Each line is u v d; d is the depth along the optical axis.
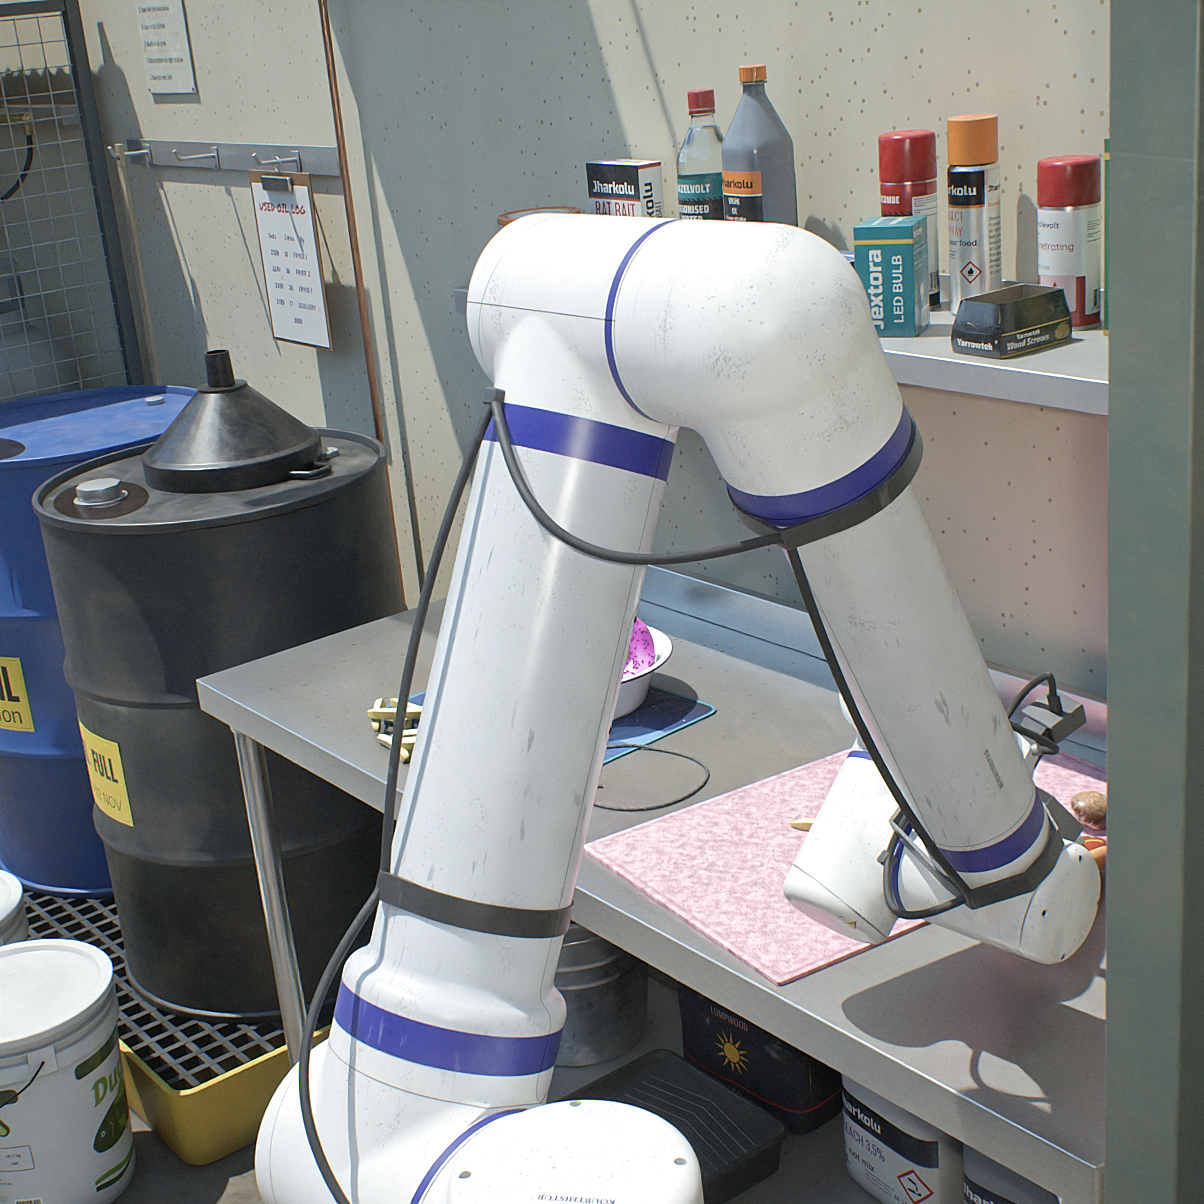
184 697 2.836
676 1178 1.094
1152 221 0.691
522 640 1.186
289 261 3.272
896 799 1.304
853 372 1.109
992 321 1.809
